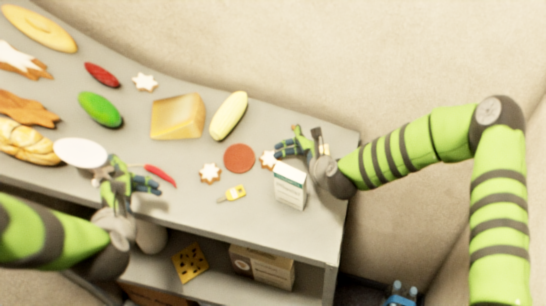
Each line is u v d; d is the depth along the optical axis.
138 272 1.138
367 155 0.739
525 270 0.538
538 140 0.961
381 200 1.370
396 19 0.846
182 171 0.884
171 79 0.962
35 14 0.896
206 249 1.240
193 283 1.188
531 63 0.901
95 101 0.821
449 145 0.654
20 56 0.854
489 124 0.589
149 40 0.920
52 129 0.824
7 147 0.759
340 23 0.861
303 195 0.908
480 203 0.565
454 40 0.876
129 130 0.874
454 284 1.456
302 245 0.921
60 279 1.150
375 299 1.894
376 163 0.733
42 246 0.468
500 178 0.560
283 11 0.837
